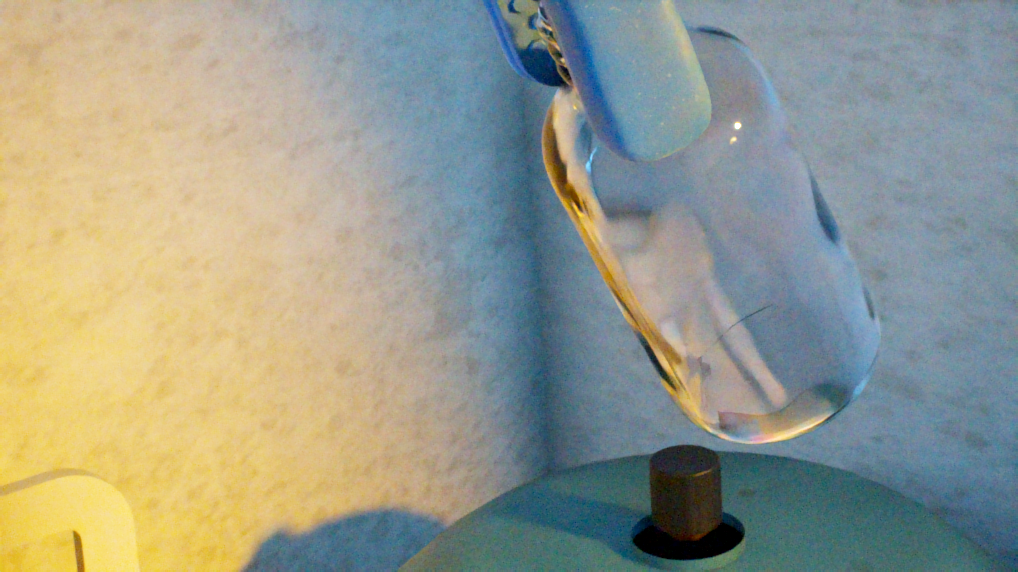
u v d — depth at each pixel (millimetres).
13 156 868
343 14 1012
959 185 1006
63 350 907
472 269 1126
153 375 952
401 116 1058
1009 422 1033
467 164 1107
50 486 691
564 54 334
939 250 1023
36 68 870
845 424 1089
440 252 1102
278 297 1009
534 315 1178
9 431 891
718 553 1089
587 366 1174
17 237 877
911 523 883
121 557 713
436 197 1091
